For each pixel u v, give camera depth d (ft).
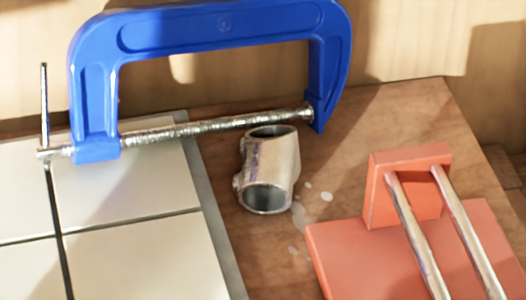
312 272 2.509
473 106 3.210
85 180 2.622
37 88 2.788
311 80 2.845
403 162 2.400
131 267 2.417
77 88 2.534
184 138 2.725
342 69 2.814
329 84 2.835
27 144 2.715
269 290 2.465
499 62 3.103
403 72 3.046
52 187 2.642
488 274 2.180
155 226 2.513
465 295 2.394
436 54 3.025
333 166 2.783
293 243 2.577
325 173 2.762
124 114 2.922
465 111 3.217
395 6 2.867
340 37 2.783
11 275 2.387
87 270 2.406
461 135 2.885
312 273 2.506
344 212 2.658
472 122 3.259
